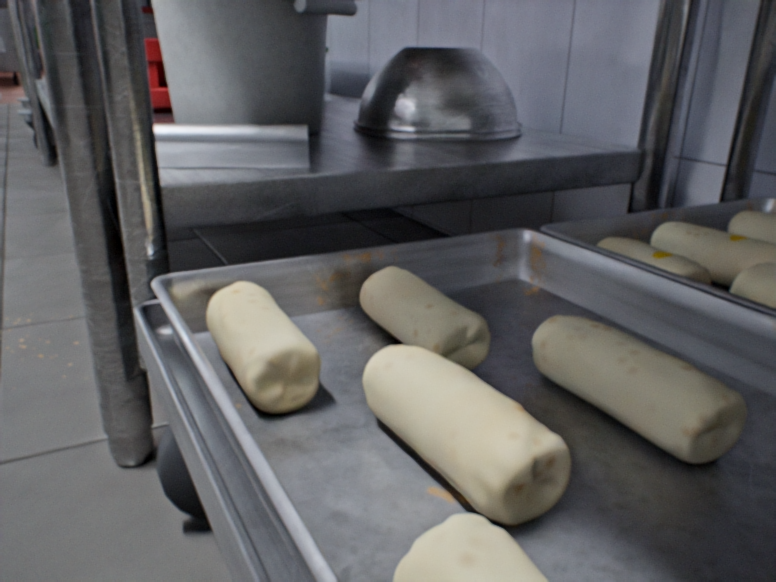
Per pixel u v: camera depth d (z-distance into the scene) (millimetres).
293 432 301
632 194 719
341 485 265
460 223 1164
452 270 476
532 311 446
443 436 251
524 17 939
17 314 817
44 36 410
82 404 618
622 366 302
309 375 315
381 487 264
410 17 1206
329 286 433
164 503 487
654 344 397
